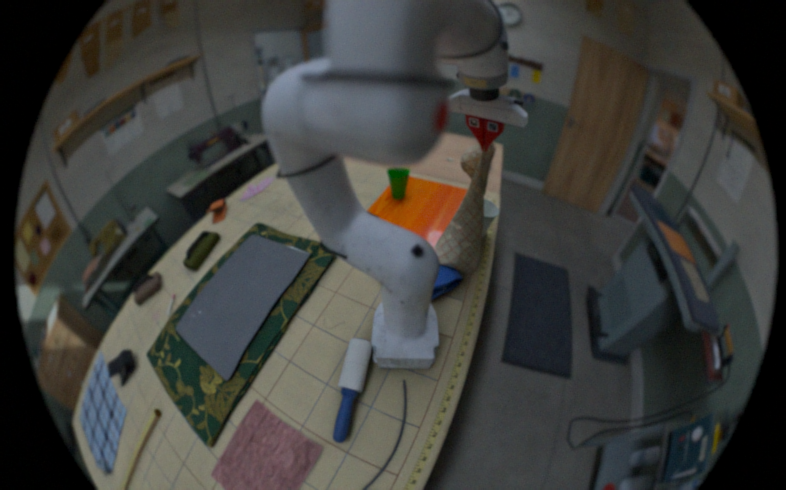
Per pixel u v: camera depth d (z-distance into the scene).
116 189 0.912
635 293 0.911
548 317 1.375
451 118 2.521
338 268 0.610
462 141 1.338
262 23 1.527
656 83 0.835
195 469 0.207
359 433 0.336
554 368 1.119
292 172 0.206
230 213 0.819
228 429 0.302
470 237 0.490
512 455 0.810
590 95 1.451
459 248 0.508
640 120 1.250
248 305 0.489
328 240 0.296
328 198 0.255
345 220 0.291
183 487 0.156
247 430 0.310
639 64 0.836
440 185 0.893
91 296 0.559
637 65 0.862
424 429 0.340
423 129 0.114
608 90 1.287
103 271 0.716
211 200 2.038
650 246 0.832
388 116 0.103
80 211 0.554
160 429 0.239
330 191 0.251
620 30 0.742
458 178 0.984
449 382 0.402
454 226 0.496
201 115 1.533
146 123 0.994
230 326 0.445
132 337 0.388
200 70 1.251
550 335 1.280
